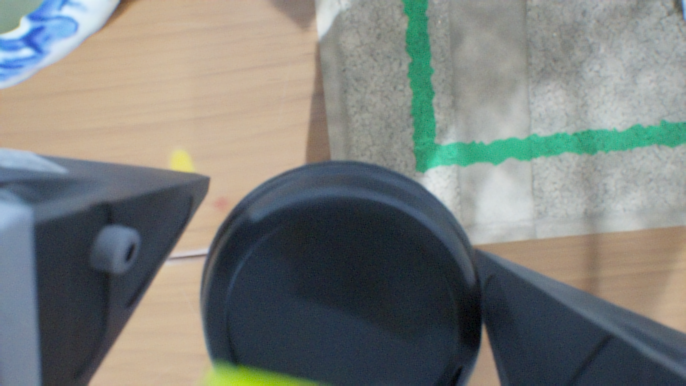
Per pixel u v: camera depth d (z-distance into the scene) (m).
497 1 0.175
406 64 0.179
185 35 0.184
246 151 0.190
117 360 0.206
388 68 0.180
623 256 0.193
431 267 0.082
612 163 0.183
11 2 0.177
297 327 0.085
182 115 0.189
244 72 0.185
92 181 0.061
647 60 0.177
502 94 0.180
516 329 0.082
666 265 0.193
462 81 0.180
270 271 0.084
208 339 0.085
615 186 0.185
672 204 0.185
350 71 0.180
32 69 0.152
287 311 0.085
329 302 0.084
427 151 0.184
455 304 0.080
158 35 0.184
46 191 0.054
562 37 0.176
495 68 0.179
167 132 0.190
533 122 0.182
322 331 0.085
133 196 0.058
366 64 0.180
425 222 0.080
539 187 0.185
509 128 0.182
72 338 0.053
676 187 0.184
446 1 0.175
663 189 0.184
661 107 0.180
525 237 0.189
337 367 0.086
